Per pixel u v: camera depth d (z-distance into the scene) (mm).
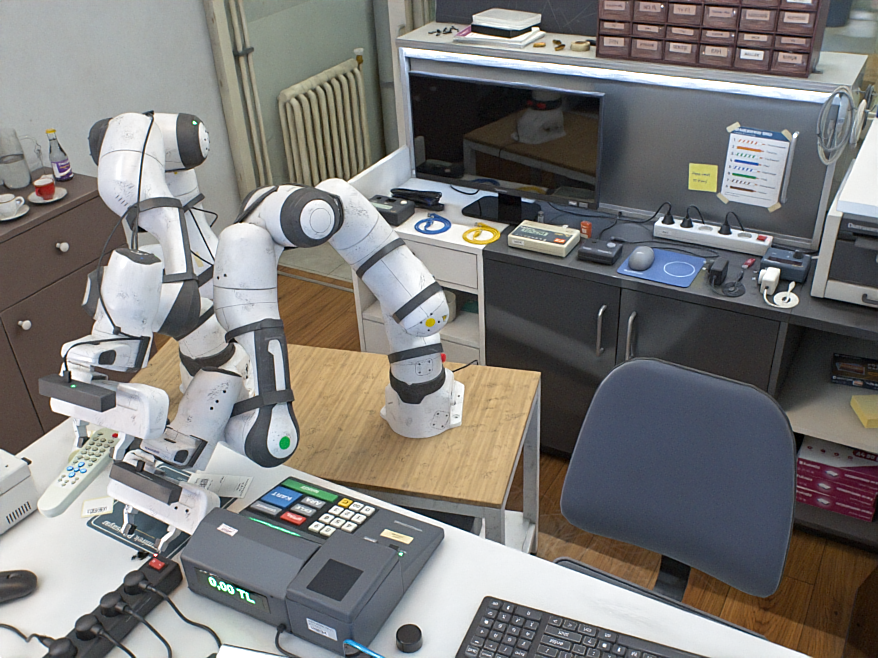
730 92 2259
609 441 1641
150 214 1522
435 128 2594
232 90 3549
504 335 2574
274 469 1677
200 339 1963
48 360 2739
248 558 1351
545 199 2537
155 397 1342
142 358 1362
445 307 1722
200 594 1413
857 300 2097
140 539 1536
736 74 2220
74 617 1399
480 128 2521
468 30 2612
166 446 1451
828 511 2419
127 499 1513
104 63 3043
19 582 1425
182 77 3367
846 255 2058
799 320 2100
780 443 1465
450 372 2022
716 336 2235
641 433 1608
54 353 2753
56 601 1427
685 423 1558
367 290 2818
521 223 2492
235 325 1518
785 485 1485
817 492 2409
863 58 2286
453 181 2660
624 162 2504
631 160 2491
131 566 1484
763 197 2361
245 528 1390
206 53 3446
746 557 1546
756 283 2227
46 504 1286
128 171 1504
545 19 2615
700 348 2276
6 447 2679
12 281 2561
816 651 2147
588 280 2339
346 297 3683
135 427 1339
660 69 2303
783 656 1285
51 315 2709
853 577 2334
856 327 2041
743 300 2161
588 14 2547
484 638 1310
